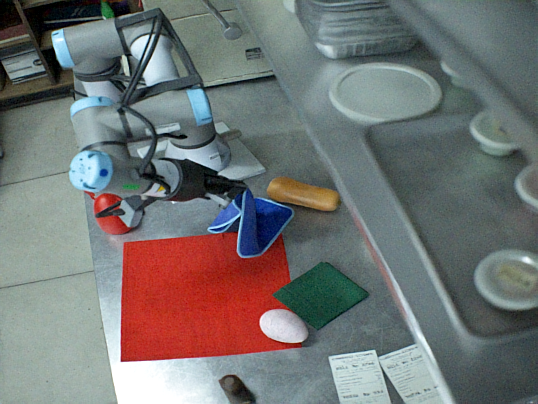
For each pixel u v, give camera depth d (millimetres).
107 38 897
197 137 1146
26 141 2623
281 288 1042
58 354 1884
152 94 818
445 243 540
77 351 1889
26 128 2687
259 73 1431
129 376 948
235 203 1001
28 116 2748
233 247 1114
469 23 284
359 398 893
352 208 581
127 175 787
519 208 561
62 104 2787
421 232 550
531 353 458
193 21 1256
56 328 1954
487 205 566
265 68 1420
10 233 2257
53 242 2211
